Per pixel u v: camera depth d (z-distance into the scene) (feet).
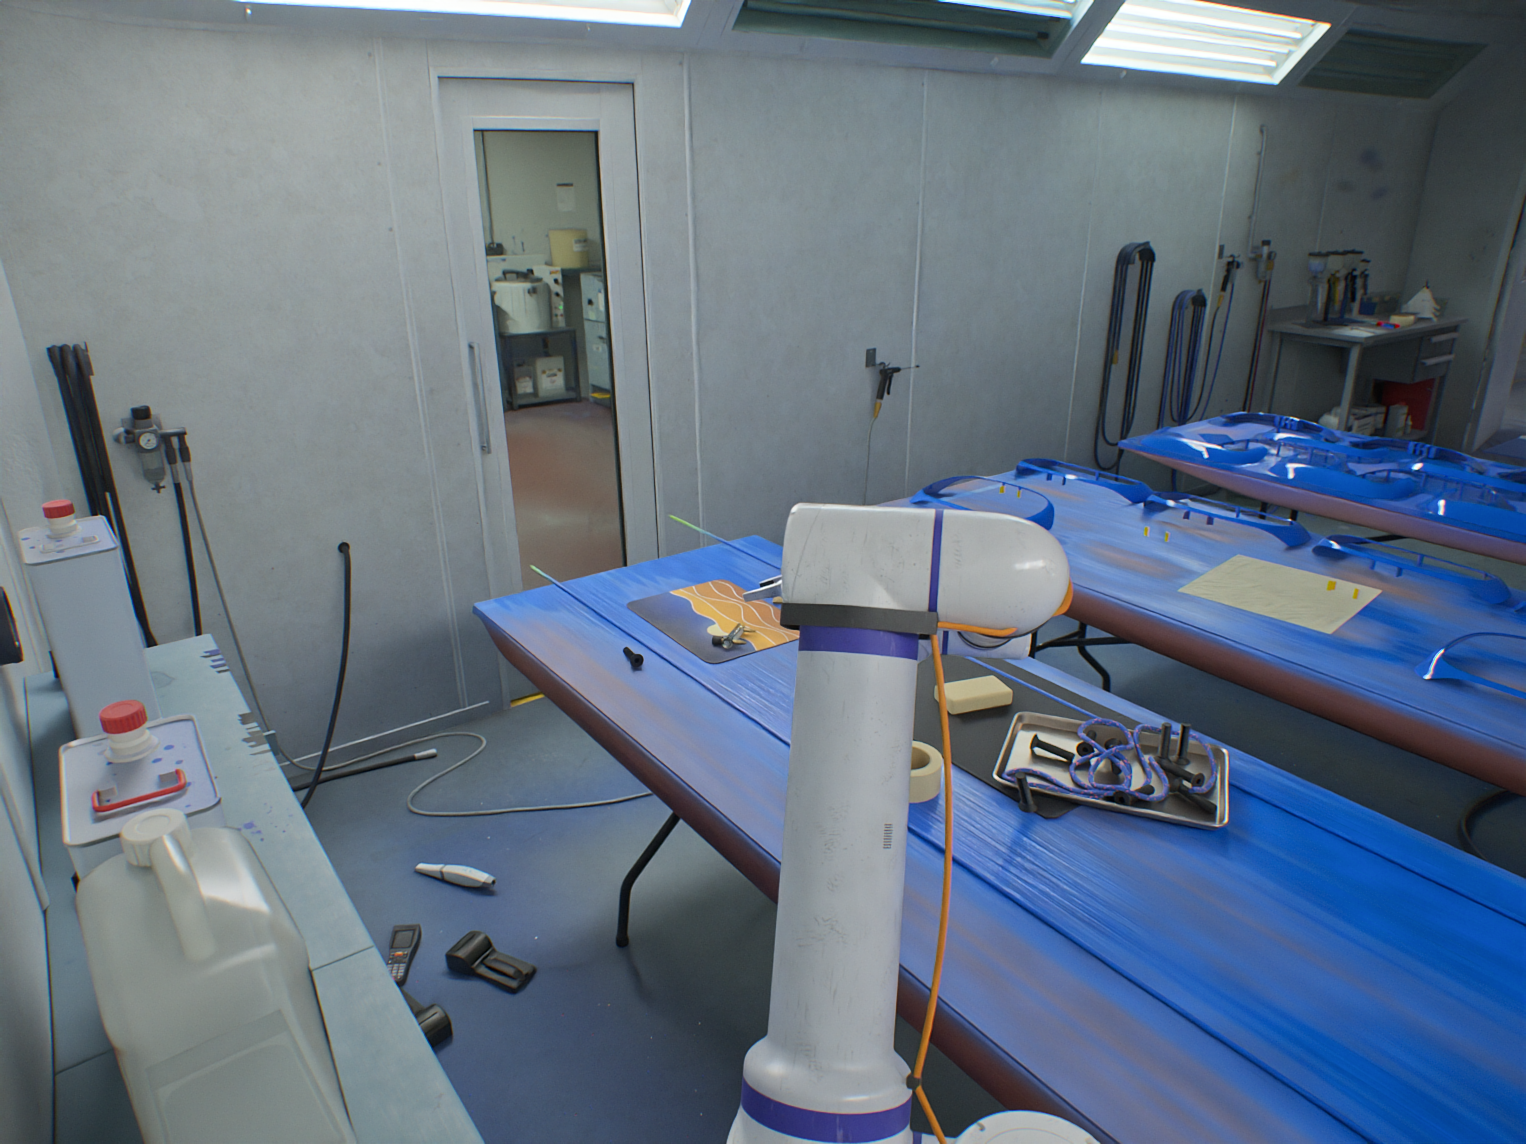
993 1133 2.992
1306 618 7.270
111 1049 3.106
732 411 11.786
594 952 7.673
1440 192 19.947
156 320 8.150
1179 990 3.976
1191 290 16.197
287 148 8.339
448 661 10.606
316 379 9.030
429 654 10.457
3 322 7.469
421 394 9.601
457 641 10.580
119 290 7.930
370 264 9.009
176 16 7.570
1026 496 10.081
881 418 13.224
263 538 9.164
